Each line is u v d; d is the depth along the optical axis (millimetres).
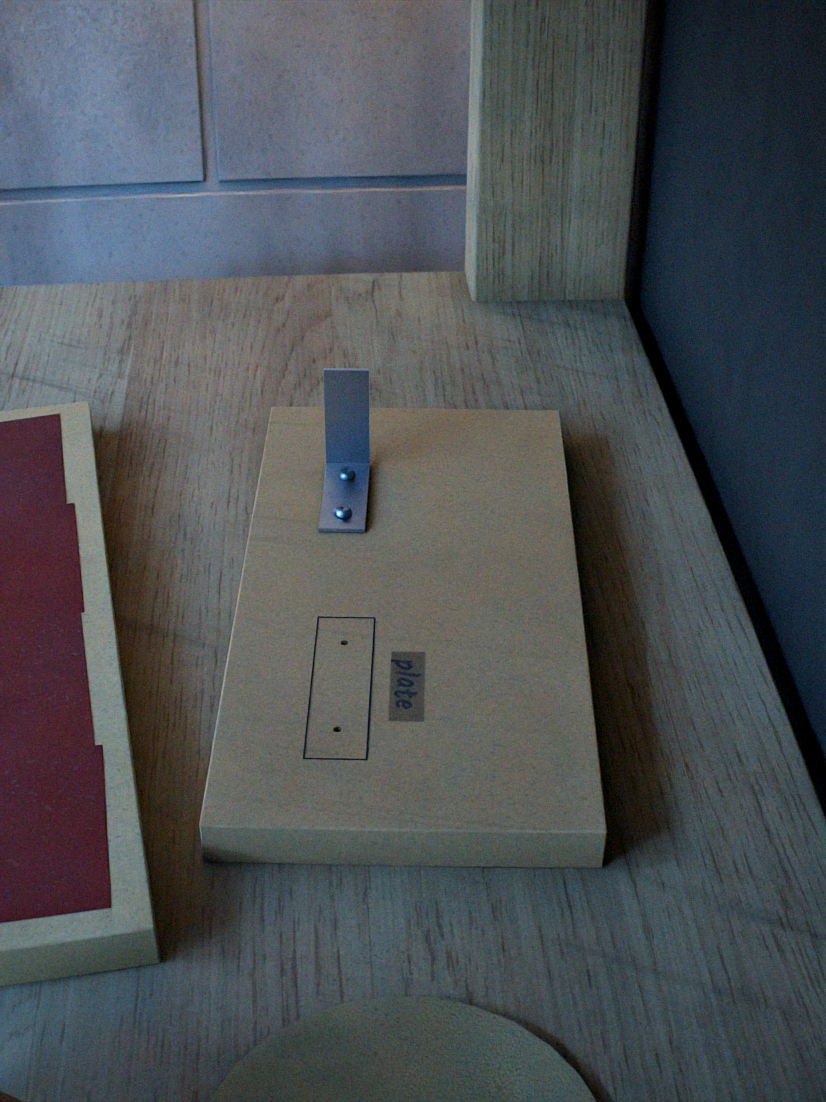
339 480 692
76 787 537
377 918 516
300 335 847
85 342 839
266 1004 486
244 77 1124
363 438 696
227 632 639
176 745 583
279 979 495
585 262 872
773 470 646
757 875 533
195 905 520
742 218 674
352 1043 472
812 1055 470
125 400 789
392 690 582
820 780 595
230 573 671
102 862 509
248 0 1089
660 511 713
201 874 531
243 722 566
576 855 531
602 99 814
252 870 533
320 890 526
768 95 623
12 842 515
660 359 851
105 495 719
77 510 675
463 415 743
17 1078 460
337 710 572
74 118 1131
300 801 534
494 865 534
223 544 688
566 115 818
